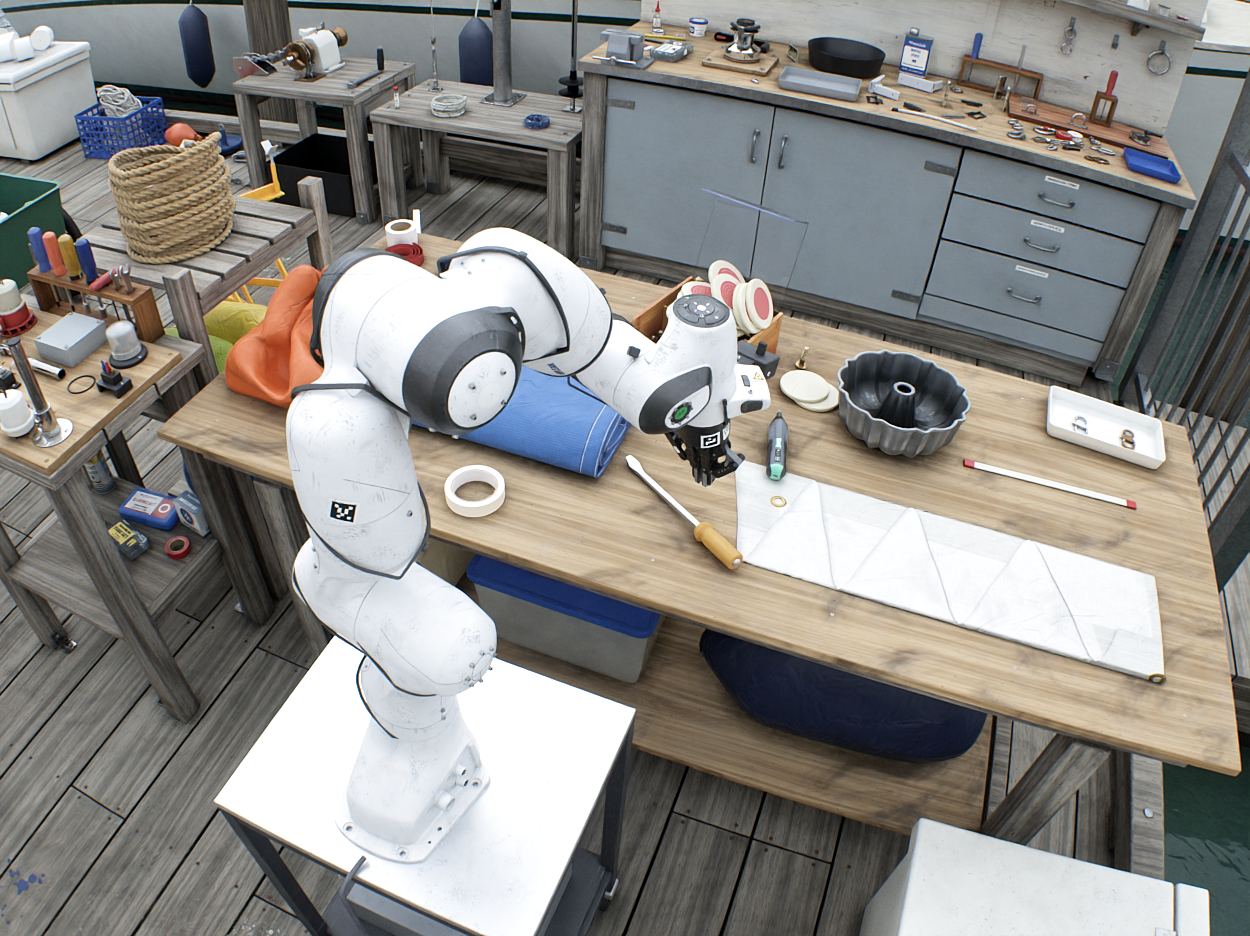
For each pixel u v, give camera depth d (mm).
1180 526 1518
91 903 1600
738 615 1333
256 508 2061
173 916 1610
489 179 4266
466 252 741
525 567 1516
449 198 4087
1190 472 1639
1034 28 2917
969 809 1670
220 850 1737
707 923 1695
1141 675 1253
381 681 930
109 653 2092
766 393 1142
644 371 1019
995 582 1387
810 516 1495
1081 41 2875
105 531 1567
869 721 1646
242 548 2029
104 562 1582
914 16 3066
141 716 1965
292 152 4036
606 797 1372
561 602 1760
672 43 3110
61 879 1629
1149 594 1374
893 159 2864
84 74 4545
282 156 3975
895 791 1702
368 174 3733
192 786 1843
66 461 1397
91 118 4322
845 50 3198
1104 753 1279
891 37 3152
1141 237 2681
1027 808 1439
